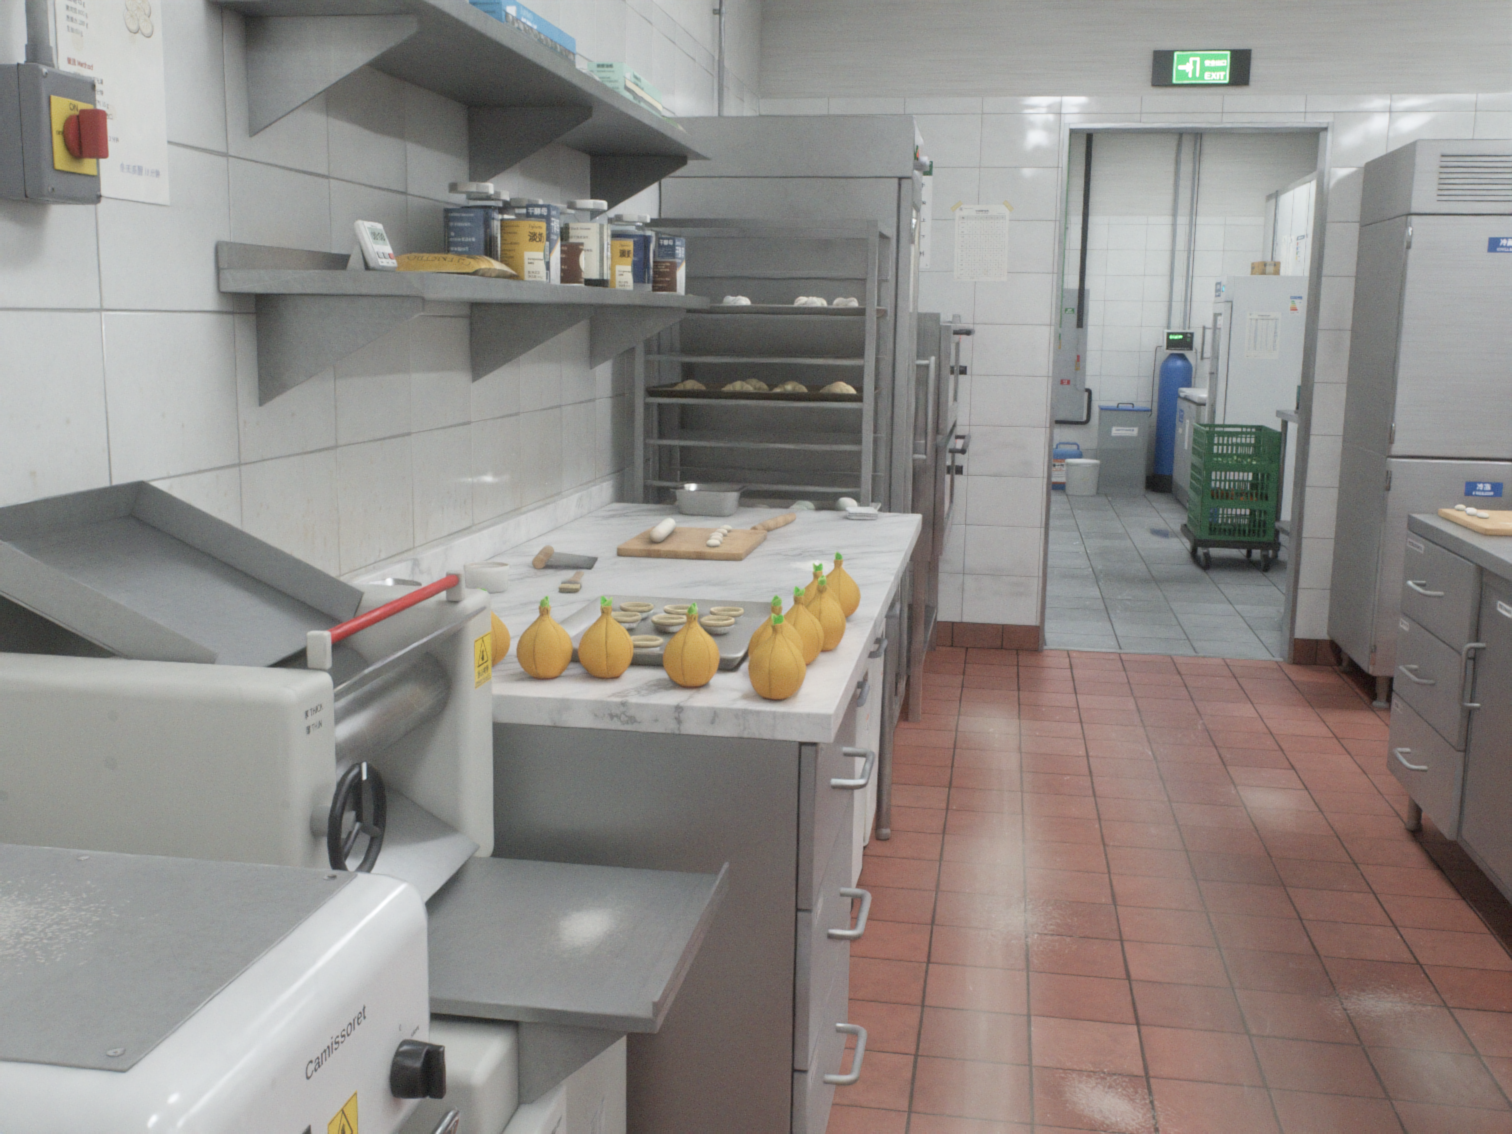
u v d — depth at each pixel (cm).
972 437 613.5
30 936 98.6
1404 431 514.2
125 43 174.0
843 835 229.2
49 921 101.0
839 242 433.6
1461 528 371.1
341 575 238.5
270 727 132.2
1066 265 1236.4
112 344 174.4
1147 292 1229.3
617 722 191.5
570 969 149.6
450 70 241.2
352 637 177.4
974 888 360.2
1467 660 346.1
